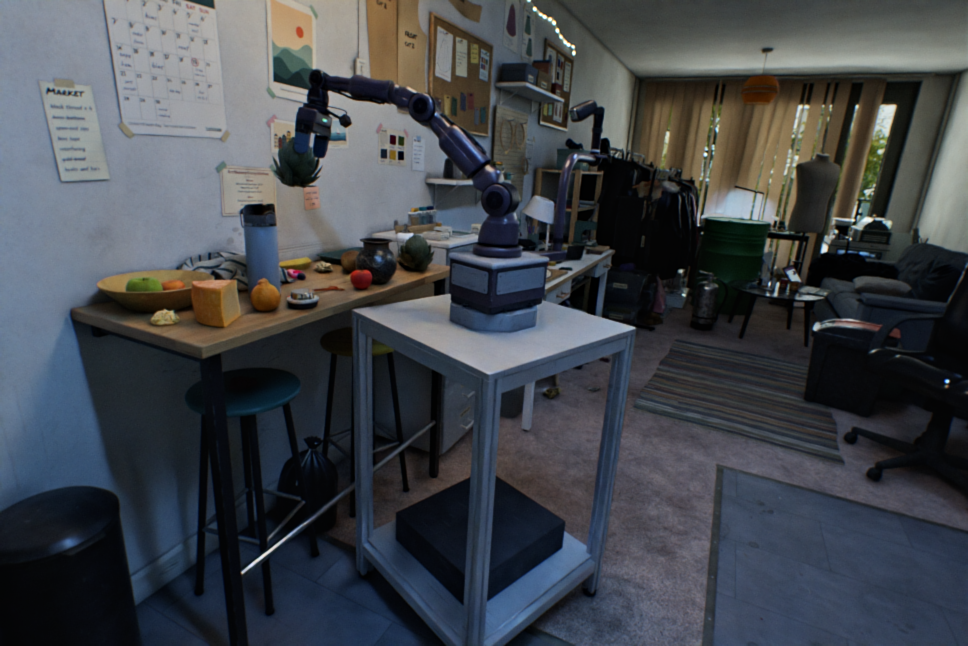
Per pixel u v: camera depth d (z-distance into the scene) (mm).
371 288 1575
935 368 2195
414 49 2258
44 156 1136
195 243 1493
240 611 1298
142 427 1443
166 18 1315
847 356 2972
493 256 1285
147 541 1516
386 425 2399
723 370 3579
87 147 1205
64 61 1139
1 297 1110
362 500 1546
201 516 1485
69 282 1221
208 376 1104
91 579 1104
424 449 2330
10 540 1035
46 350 1202
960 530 2030
